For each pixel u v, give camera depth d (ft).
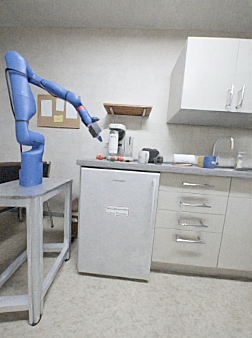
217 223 2.059
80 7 3.075
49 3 3.027
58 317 1.590
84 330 1.488
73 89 3.749
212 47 2.470
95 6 3.033
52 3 3.024
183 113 2.874
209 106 2.585
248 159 3.661
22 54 3.724
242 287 2.164
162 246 2.151
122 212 1.987
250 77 2.488
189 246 2.125
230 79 2.512
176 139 3.714
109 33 3.540
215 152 3.692
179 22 3.255
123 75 3.634
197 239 2.105
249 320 1.692
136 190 1.942
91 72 3.673
